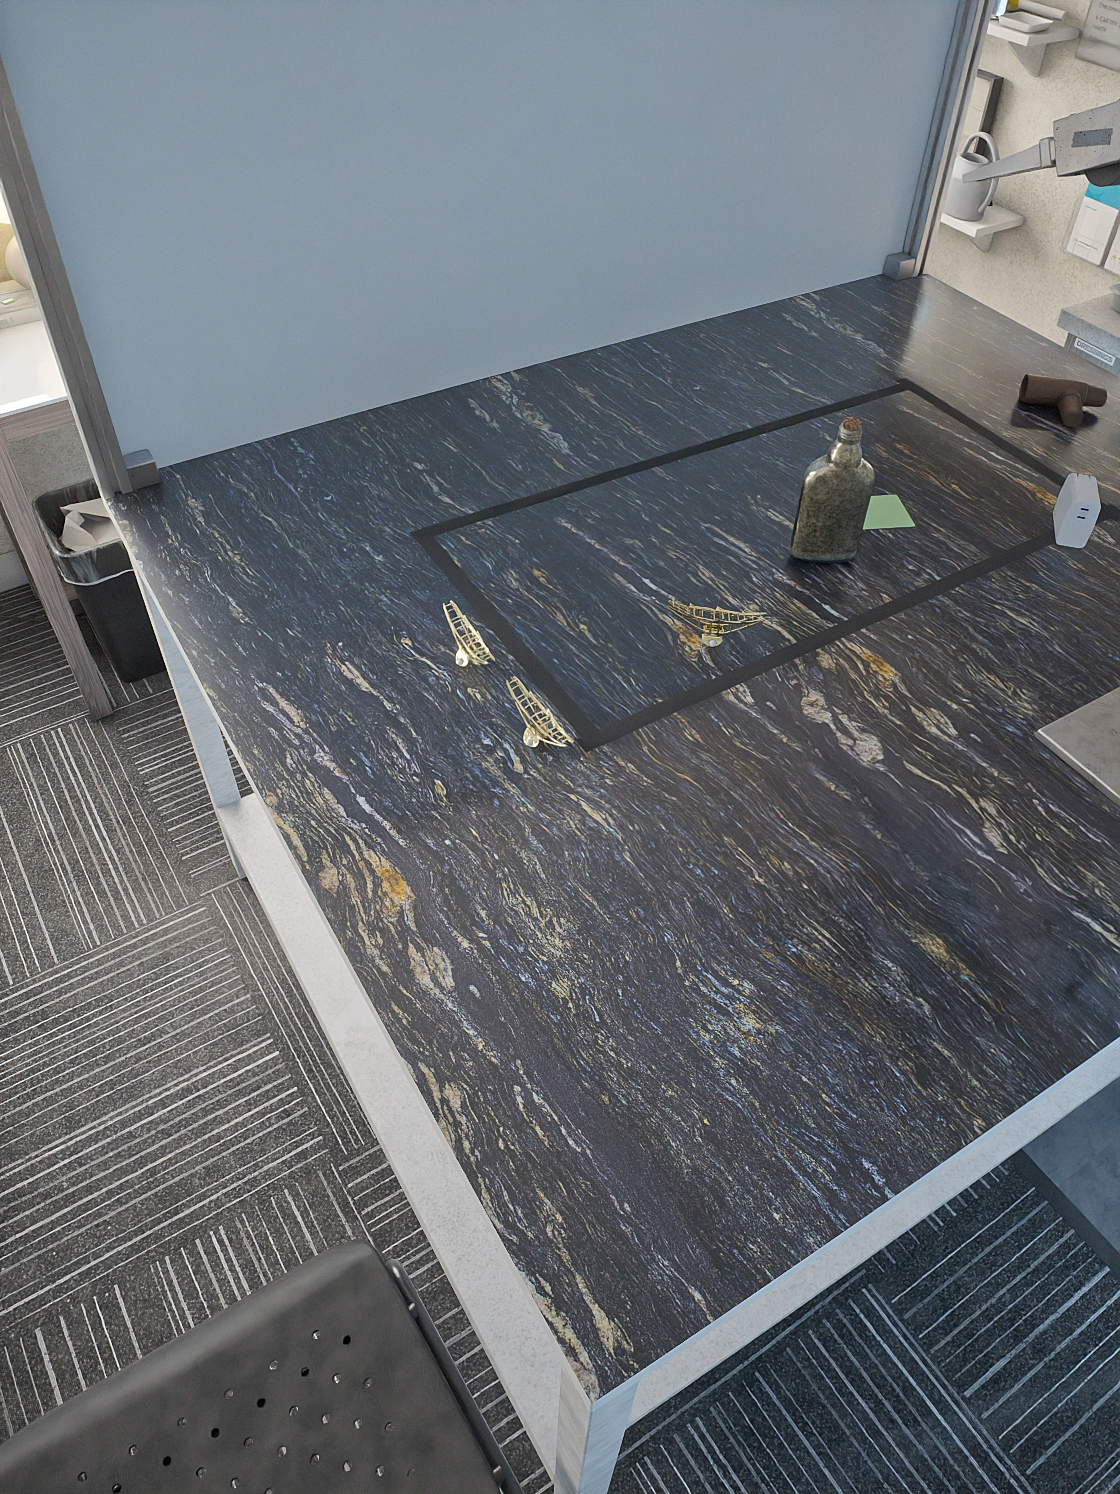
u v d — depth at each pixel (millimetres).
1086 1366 1541
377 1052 1612
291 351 1512
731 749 1168
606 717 1197
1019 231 2564
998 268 2654
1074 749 1160
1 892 2076
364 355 1576
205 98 1249
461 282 1581
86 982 1946
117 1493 1069
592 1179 846
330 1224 1665
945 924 1017
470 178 1485
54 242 1228
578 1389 764
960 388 1725
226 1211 1674
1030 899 1039
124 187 1265
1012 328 1880
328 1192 1699
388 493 1486
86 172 1234
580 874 1049
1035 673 1262
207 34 1207
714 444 1589
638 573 1374
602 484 1511
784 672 1253
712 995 961
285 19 1239
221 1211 1673
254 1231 1654
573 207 1597
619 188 1616
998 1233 1673
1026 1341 1565
